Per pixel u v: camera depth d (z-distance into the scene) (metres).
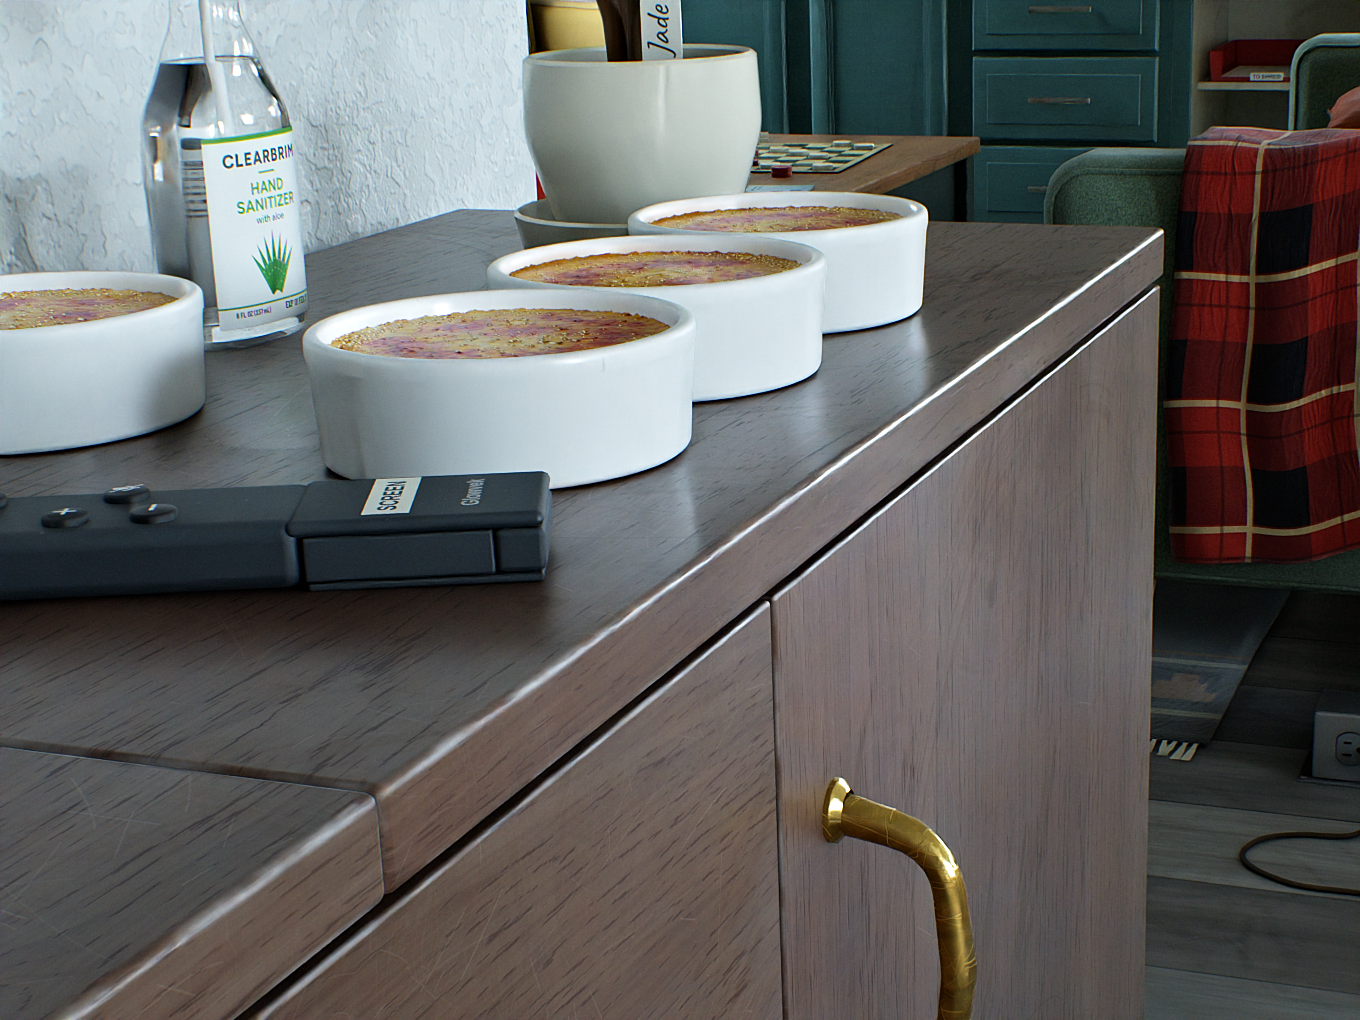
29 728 0.497
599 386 0.670
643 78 1.007
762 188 3.289
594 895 0.563
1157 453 2.426
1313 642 2.764
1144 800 1.204
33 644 0.552
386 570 0.585
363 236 1.229
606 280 0.816
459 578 0.588
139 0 1.035
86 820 0.448
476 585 0.589
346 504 0.595
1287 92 5.351
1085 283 0.985
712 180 1.036
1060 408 0.963
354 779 0.464
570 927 0.551
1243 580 2.450
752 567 0.640
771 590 0.669
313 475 0.702
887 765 0.778
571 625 0.555
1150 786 2.350
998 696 0.908
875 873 0.776
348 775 0.466
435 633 0.552
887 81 5.078
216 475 0.705
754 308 0.777
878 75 5.081
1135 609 1.142
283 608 0.574
